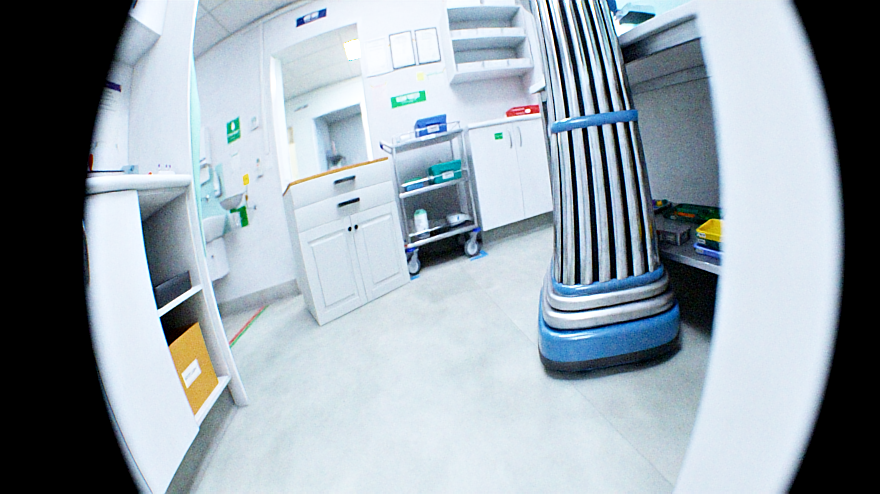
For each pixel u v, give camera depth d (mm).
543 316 915
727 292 145
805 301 69
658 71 1089
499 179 2463
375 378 1088
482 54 2701
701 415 169
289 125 4485
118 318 285
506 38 2513
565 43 730
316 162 4727
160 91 635
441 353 1180
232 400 904
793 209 78
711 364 162
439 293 1818
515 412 783
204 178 2029
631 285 771
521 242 2453
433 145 2703
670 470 418
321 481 615
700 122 1057
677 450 451
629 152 729
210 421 693
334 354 1323
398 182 2137
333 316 1750
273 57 2201
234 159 2155
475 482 591
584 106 749
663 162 1394
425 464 668
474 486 580
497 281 1780
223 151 2103
